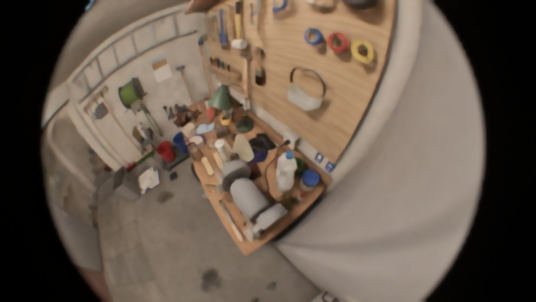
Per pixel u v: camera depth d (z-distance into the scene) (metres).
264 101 0.797
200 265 0.950
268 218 0.425
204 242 1.151
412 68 0.139
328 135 0.518
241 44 0.570
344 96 0.369
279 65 0.534
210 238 1.192
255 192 0.536
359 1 0.103
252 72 0.731
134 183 1.406
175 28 0.867
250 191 0.532
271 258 1.061
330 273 0.081
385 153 0.150
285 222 0.597
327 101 0.440
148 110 1.328
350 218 0.112
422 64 0.068
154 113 1.422
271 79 0.633
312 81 0.446
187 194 1.547
